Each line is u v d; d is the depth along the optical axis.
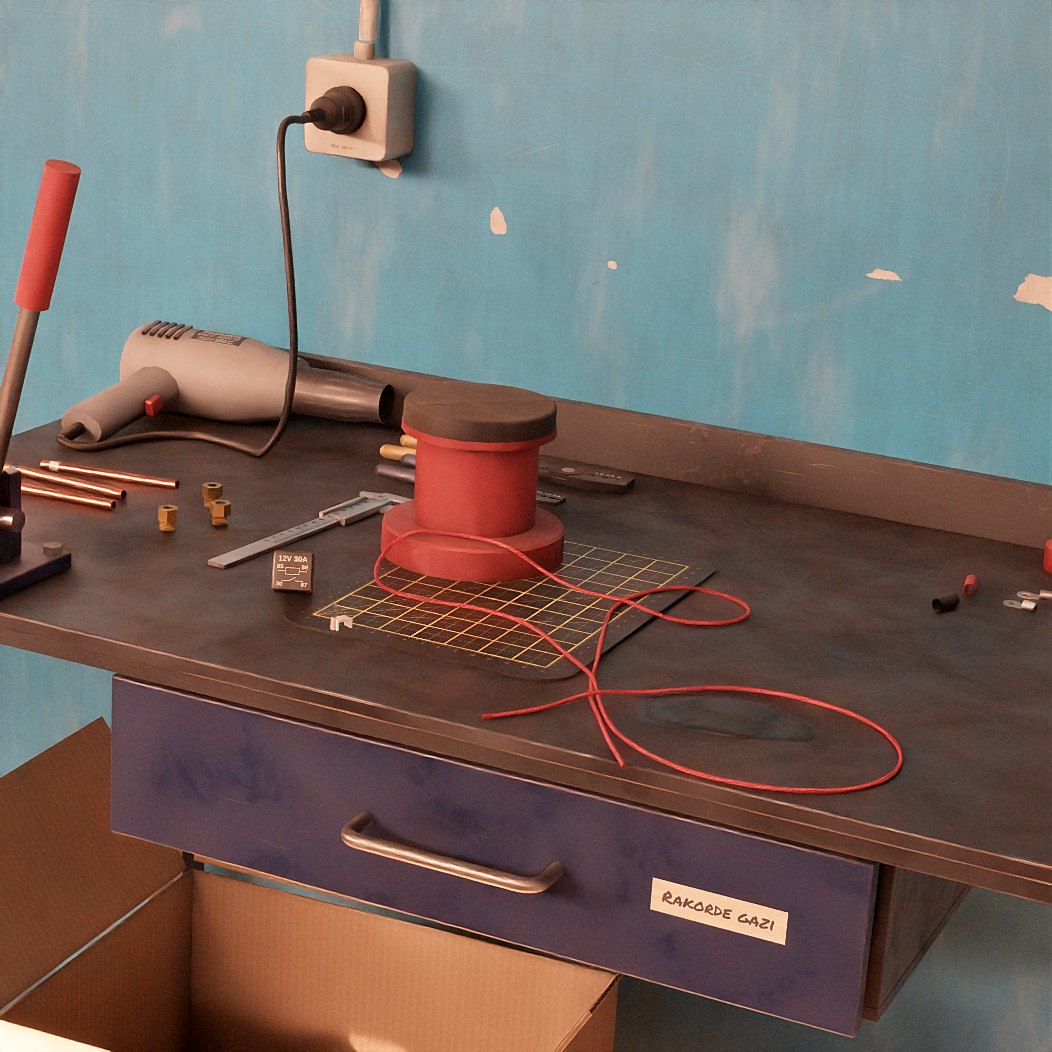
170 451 2.028
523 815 1.537
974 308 1.915
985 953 2.052
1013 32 1.847
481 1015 2.112
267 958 2.186
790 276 1.975
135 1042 2.145
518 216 2.068
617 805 1.505
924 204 1.911
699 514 1.949
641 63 1.985
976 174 1.887
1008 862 1.359
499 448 1.728
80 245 2.274
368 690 1.538
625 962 1.531
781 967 1.483
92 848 2.095
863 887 1.445
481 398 1.781
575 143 2.028
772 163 1.957
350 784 1.589
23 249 2.304
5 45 2.254
